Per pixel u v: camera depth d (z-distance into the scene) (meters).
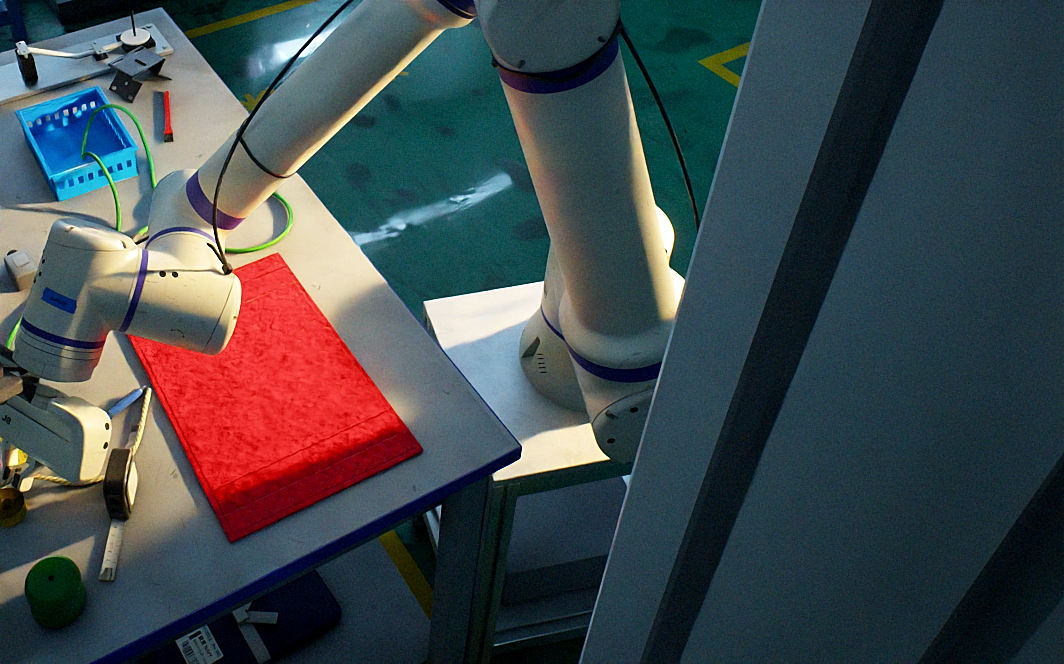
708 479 0.185
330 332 1.396
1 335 1.419
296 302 1.442
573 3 0.881
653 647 0.231
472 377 1.549
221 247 1.188
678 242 2.635
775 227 0.149
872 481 0.147
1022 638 0.146
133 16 2.084
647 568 0.210
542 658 1.822
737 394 0.170
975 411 0.128
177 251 1.223
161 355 1.375
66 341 1.148
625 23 3.472
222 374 1.346
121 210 1.616
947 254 0.125
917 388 0.135
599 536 1.734
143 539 1.168
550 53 0.912
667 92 3.151
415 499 1.196
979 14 0.113
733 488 0.194
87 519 1.191
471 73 3.271
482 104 3.137
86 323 1.155
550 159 1.020
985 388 0.126
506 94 1.014
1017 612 0.145
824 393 0.151
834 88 0.133
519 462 1.430
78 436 1.131
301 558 1.143
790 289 0.161
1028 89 0.110
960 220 0.122
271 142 1.194
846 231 0.152
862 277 0.138
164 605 1.106
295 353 1.369
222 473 1.228
